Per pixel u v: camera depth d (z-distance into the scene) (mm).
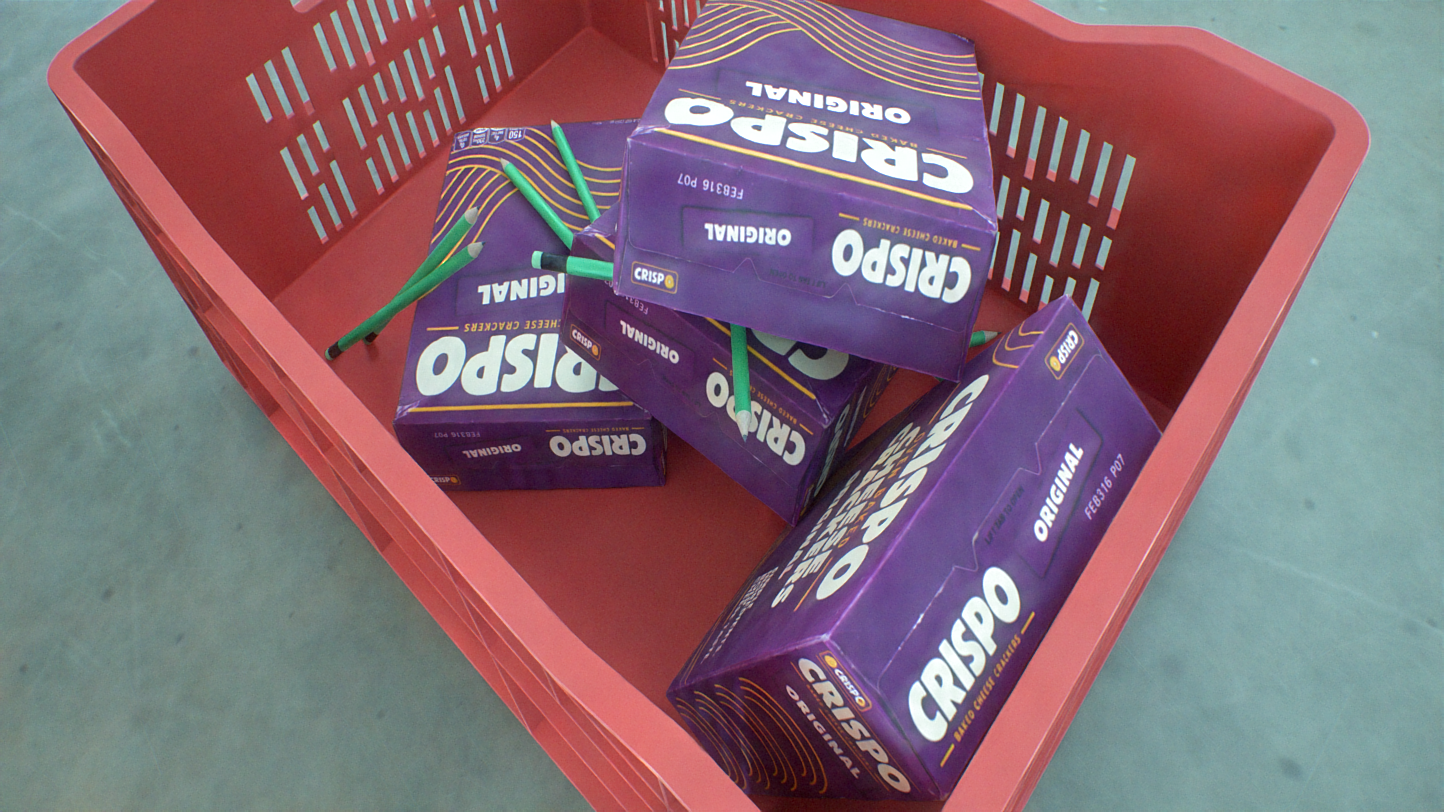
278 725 554
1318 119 434
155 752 552
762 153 391
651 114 412
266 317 454
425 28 704
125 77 555
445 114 813
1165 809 494
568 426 554
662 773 307
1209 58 455
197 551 617
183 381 690
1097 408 365
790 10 526
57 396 693
